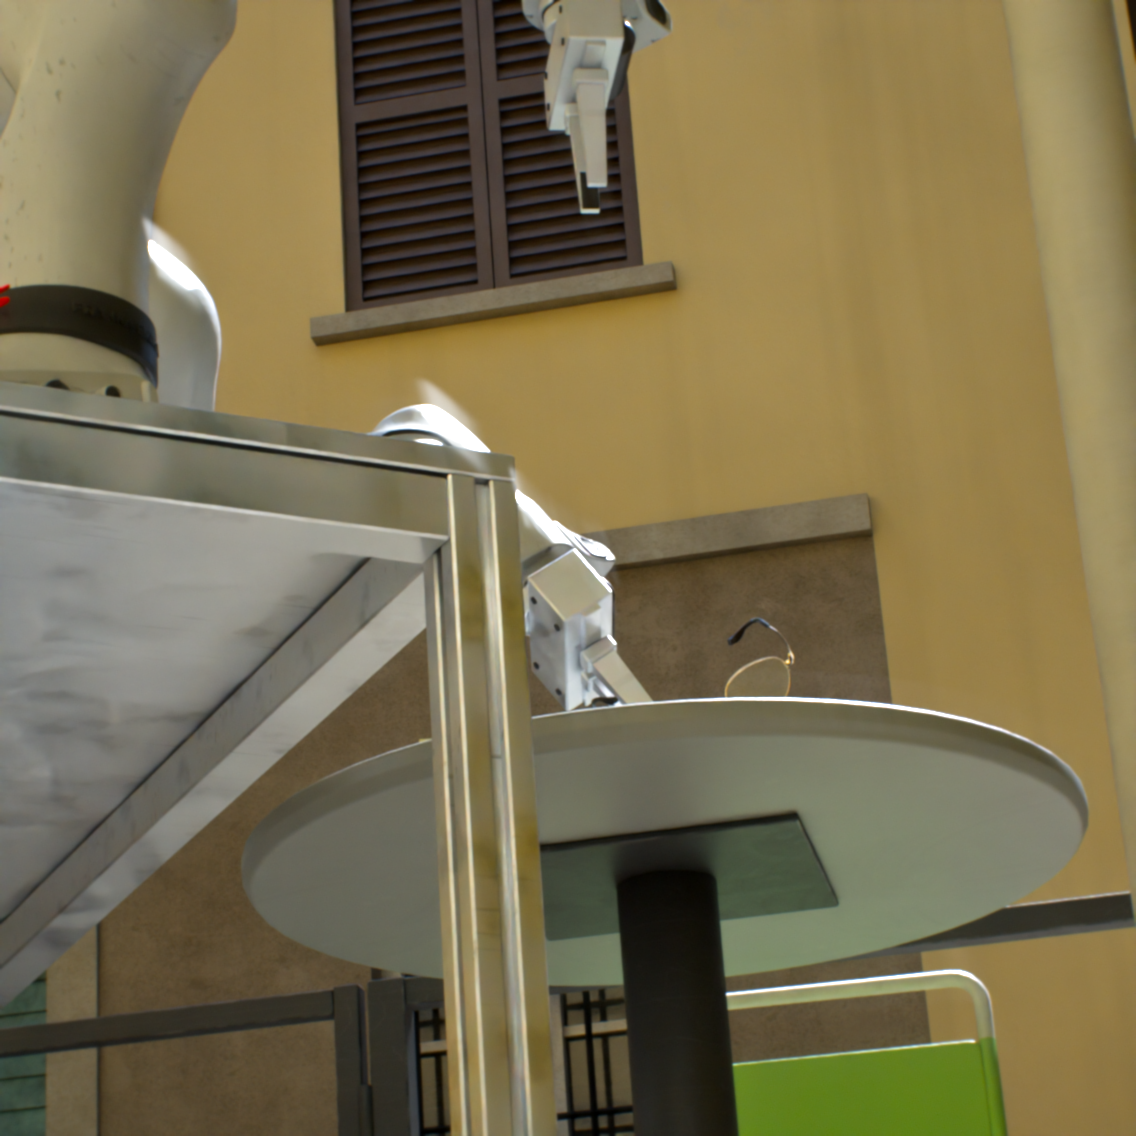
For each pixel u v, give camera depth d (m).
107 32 1.699
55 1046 3.116
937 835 2.049
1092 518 1.208
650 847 2.013
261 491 1.504
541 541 2.210
